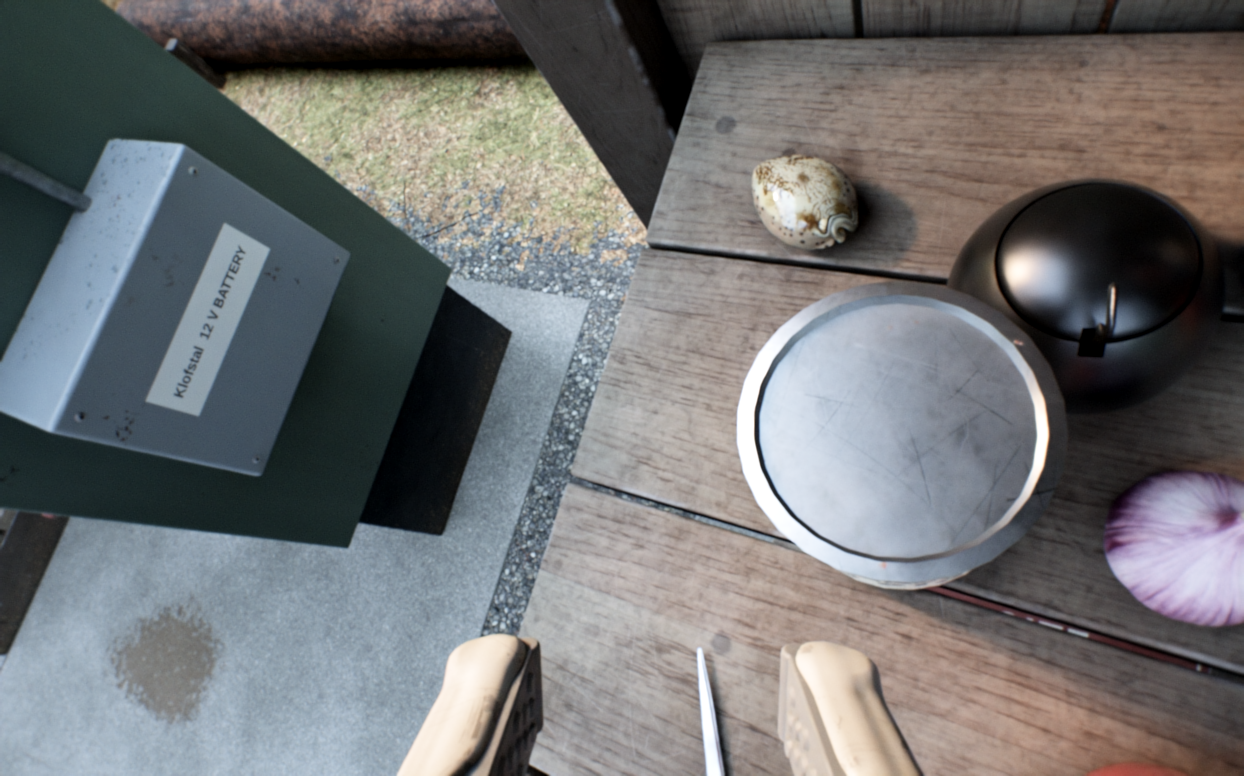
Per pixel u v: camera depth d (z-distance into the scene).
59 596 1.823
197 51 2.133
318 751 1.407
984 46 0.406
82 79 0.711
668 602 0.380
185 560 1.694
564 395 1.440
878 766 0.080
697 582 0.378
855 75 0.431
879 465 0.250
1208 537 0.265
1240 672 0.288
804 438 0.262
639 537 0.397
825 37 0.464
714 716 0.351
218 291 0.747
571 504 0.419
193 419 0.751
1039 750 0.303
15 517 1.790
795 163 0.388
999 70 0.398
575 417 1.416
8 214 0.679
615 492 1.336
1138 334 0.280
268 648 1.527
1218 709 0.285
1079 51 0.384
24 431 0.726
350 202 1.038
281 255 0.807
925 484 0.242
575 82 0.521
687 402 0.410
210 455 0.776
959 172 0.390
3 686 1.803
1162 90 0.362
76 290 0.680
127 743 1.596
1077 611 0.312
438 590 1.412
